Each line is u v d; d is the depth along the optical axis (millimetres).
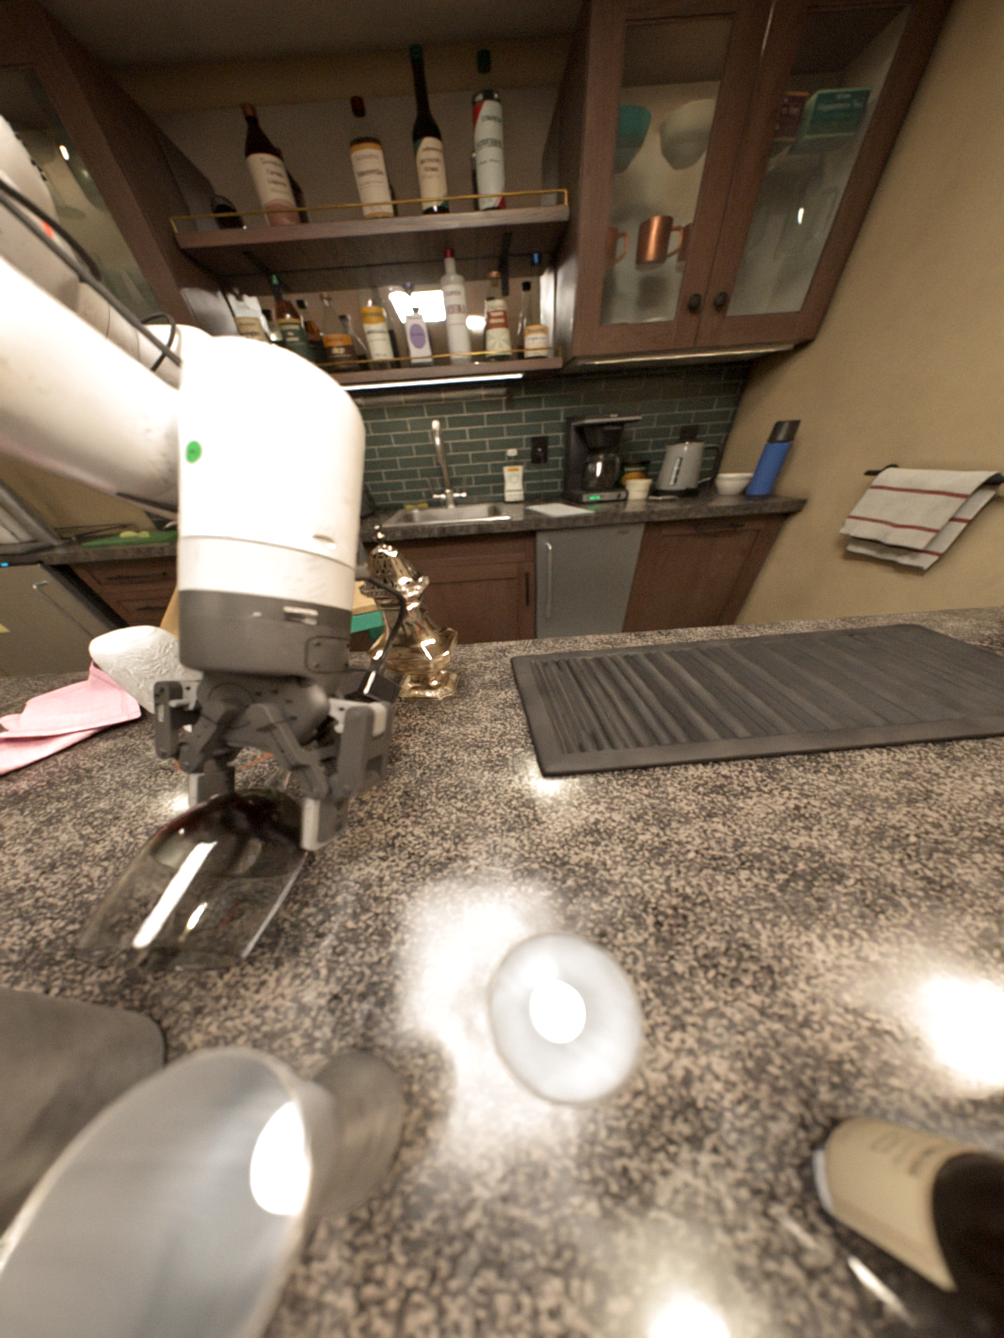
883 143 882
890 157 899
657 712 312
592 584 1460
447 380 1254
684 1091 134
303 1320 103
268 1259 83
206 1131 96
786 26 770
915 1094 130
